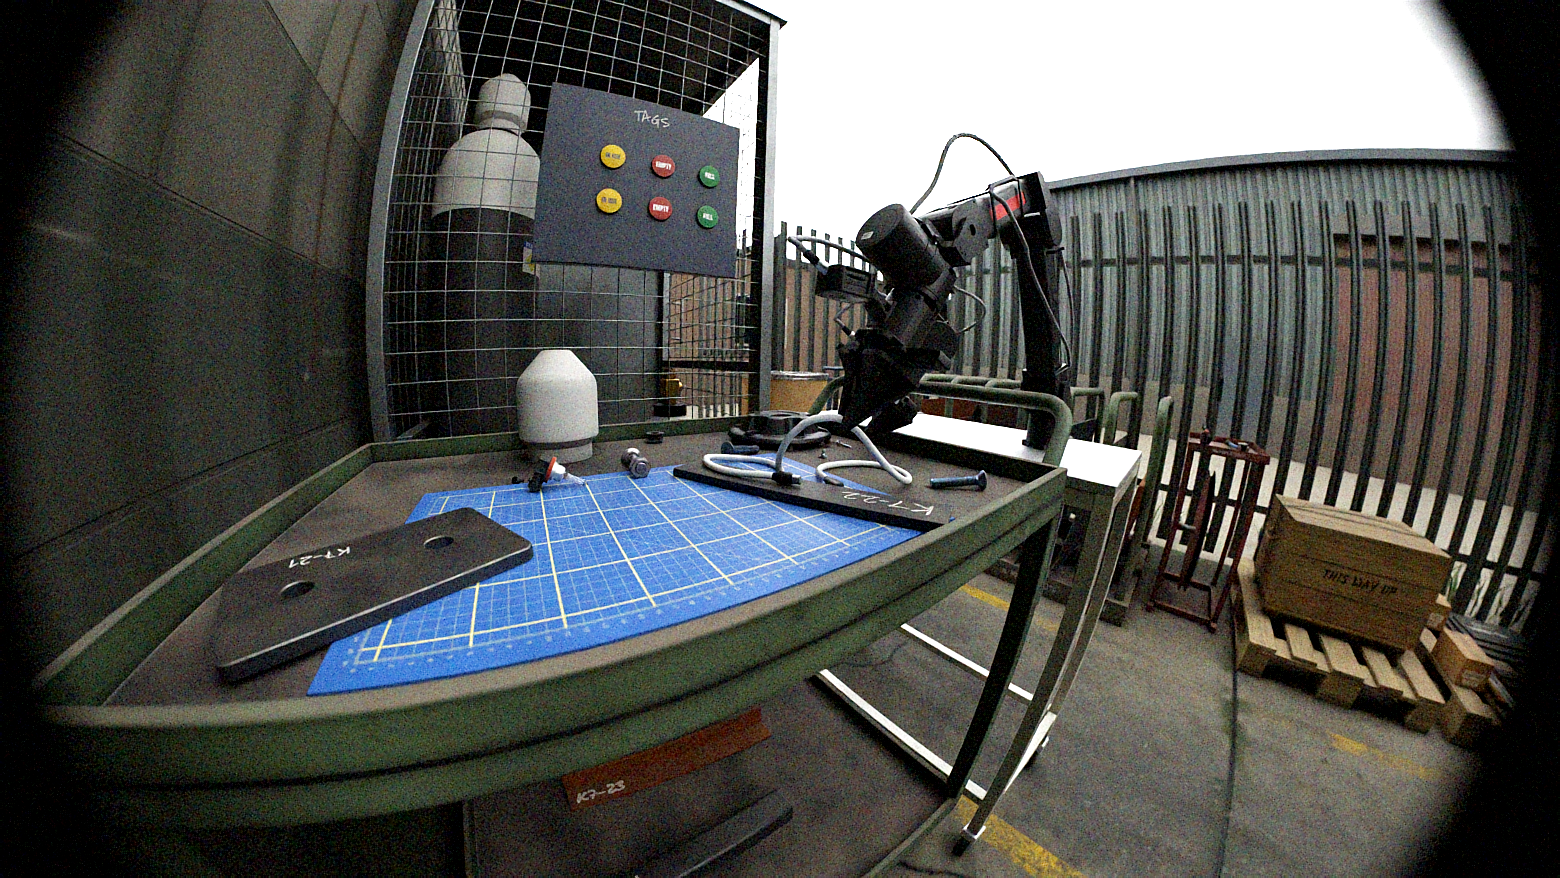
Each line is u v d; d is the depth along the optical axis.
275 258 0.237
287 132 0.203
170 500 0.112
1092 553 0.417
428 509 0.296
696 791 0.563
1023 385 0.600
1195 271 1.509
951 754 0.809
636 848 0.438
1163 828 0.441
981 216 0.395
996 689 0.464
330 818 0.063
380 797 0.077
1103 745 0.722
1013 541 0.332
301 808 0.057
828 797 0.557
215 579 0.117
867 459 0.568
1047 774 0.687
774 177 0.809
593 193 0.607
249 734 0.050
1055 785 0.650
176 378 0.122
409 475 0.392
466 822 0.387
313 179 0.278
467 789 0.097
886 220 0.343
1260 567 1.034
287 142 0.209
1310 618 0.690
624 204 0.642
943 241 0.370
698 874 0.393
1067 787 0.635
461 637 0.153
